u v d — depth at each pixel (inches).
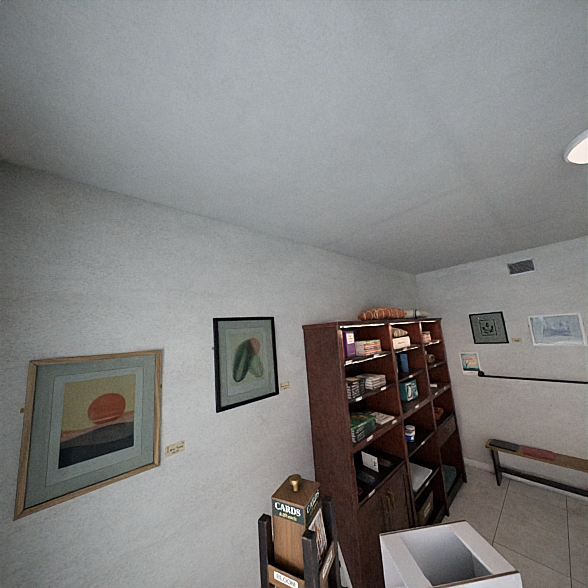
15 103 28.67
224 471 51.82
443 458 116.28
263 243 69.29
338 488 61.09
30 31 22.37
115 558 38.32
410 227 74.13
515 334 110.52
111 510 38.90
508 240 93.93
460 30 24.83
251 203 54.03
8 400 33.61
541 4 23.24
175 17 22.17
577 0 23.15
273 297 68.61
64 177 41.49
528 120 36.94
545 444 102.01
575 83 31.54
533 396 105.30
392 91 30.73
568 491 92.70
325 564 29.78
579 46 27.18
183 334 50.62
